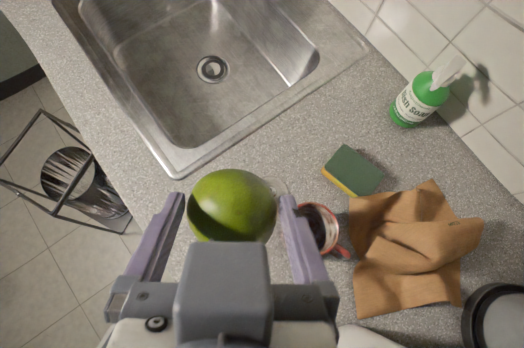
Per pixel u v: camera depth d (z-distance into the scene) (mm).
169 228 187
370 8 620
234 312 93
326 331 112
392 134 616
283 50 769
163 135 590
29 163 1488
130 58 833
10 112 1561
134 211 548
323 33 676
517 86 473
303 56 716
